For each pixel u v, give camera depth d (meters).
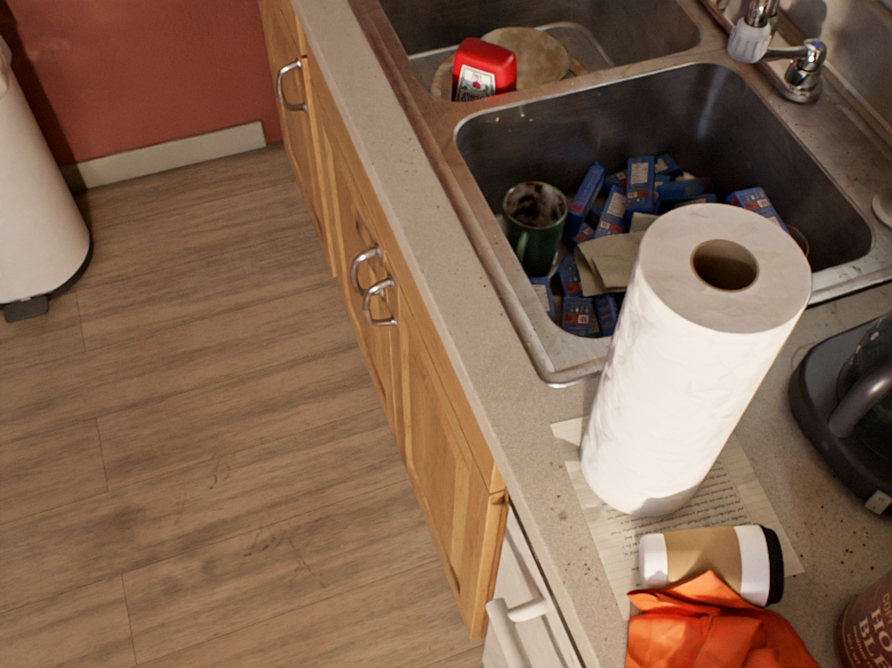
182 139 2.221
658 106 1.167
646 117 1.174
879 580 0.660
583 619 0.715
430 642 1.596
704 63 1.134
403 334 1.282
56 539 1.695
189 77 2.097
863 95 1.089
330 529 1.717
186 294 2.043
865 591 0.681
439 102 1.074
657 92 1.147
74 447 1.809
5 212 1.794
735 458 0.802
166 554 1.682
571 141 1.157
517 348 0.868
